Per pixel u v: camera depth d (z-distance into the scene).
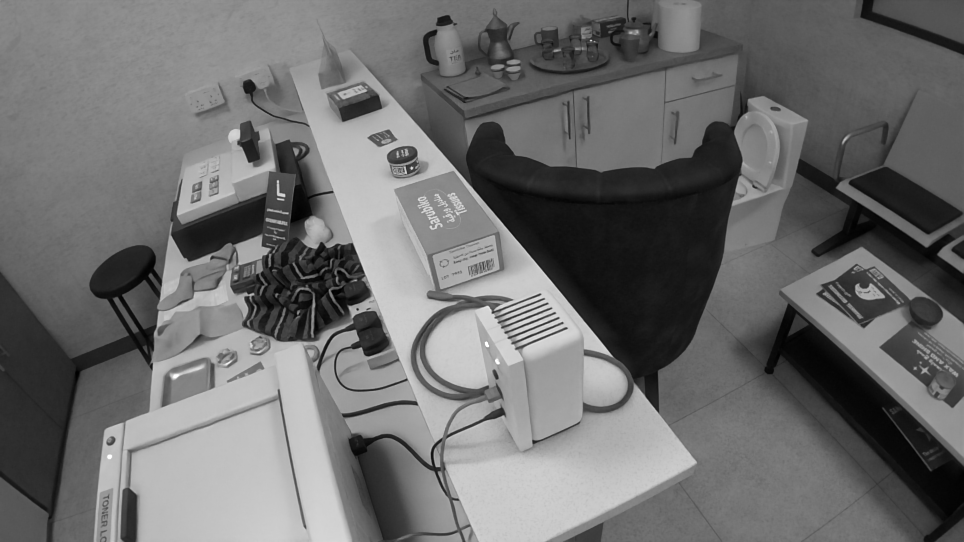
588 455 0.621
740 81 3.005
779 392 1.845
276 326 1.157
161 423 0.720
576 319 0.790
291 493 0.624
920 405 1.244
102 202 2.084
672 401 1.909
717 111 2.391
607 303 1.370
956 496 1.244
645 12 2.507
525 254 0.920
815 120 2.613
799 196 2.722
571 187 1.137
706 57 2.146
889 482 1.484
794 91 2.673
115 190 2.080
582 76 2.029
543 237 1.264
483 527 0.573
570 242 1.240
